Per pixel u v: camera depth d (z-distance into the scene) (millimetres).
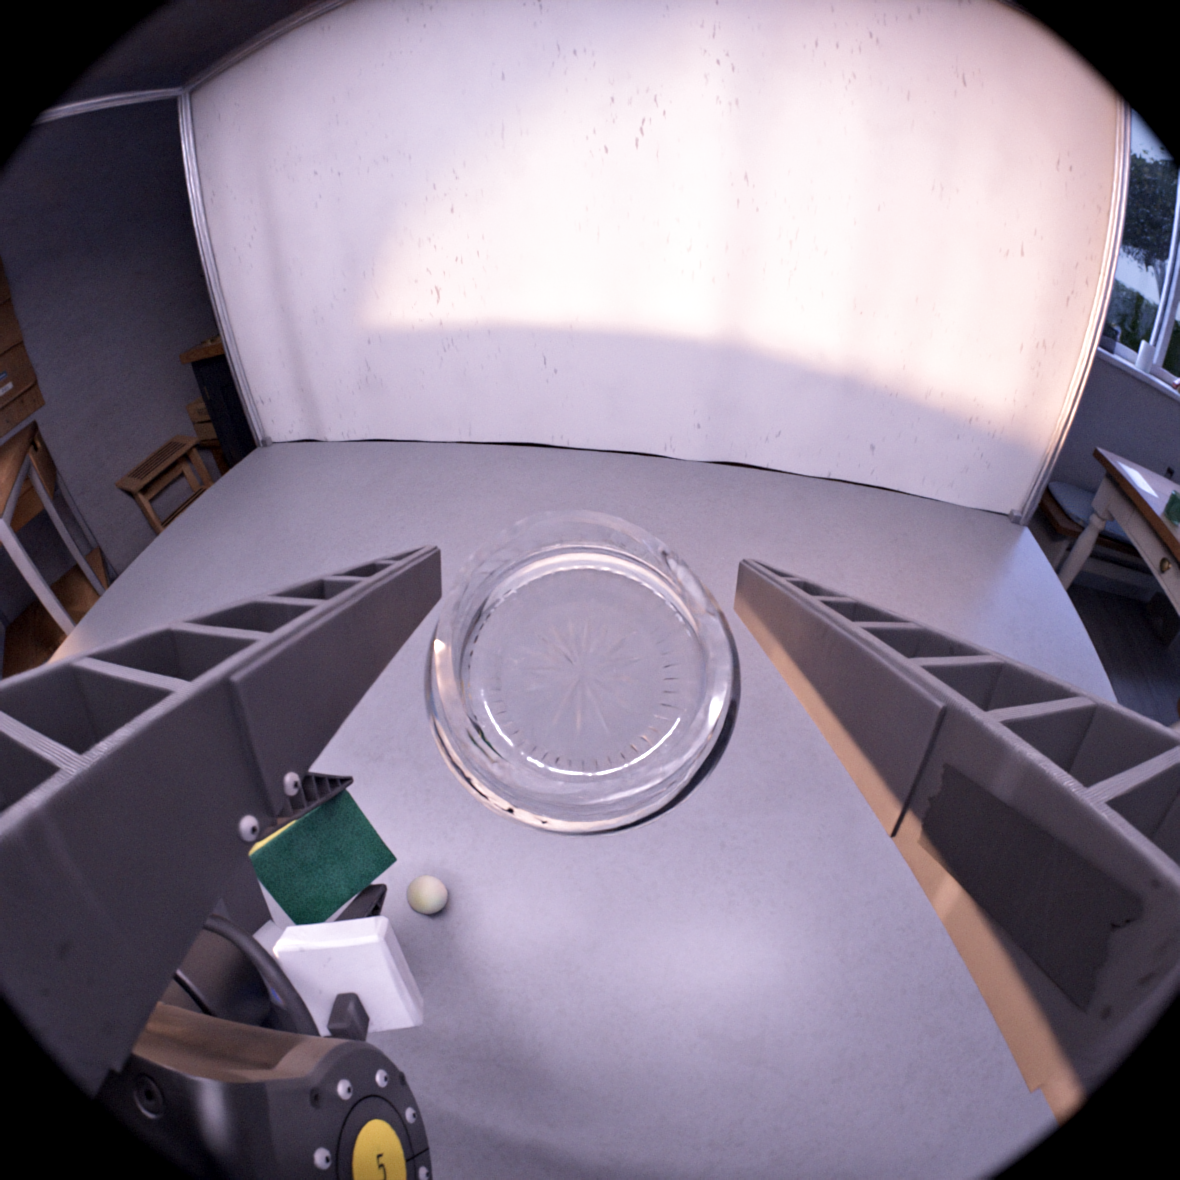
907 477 678
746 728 415
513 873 329
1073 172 265
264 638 52
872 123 355
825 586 95
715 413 700
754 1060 212
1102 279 337
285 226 589
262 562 613
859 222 455
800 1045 214
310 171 520
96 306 1063
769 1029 228
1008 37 171
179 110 383
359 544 630
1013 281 420
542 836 352
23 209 529
